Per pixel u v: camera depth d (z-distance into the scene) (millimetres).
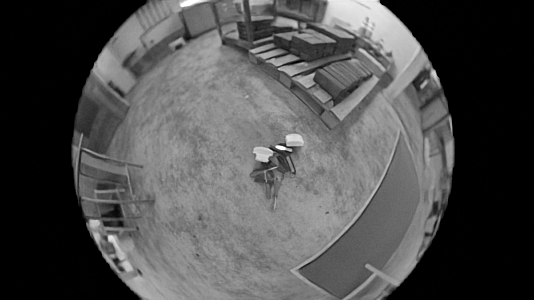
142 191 656
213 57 1035
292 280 464
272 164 668
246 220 608
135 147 777
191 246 552
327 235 553
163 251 511
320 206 610
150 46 954
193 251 540
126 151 777
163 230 573
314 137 721
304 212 607
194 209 628
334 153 688
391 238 423
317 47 607
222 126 765
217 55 1042
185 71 1007
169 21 725
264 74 886
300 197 632
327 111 639
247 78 880
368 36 699
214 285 445
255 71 903
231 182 669
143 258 425
